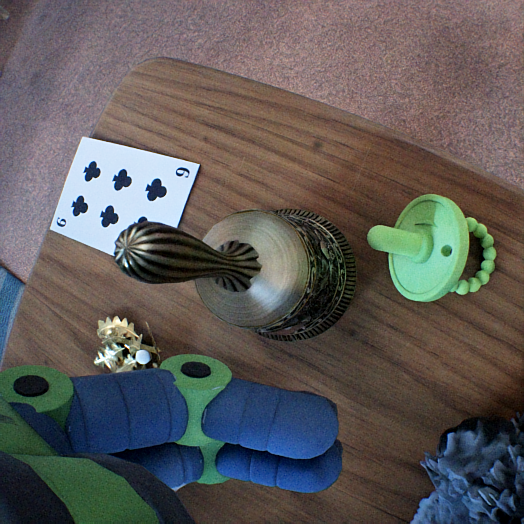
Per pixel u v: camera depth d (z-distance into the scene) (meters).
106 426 0.070
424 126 0.708
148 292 0.250
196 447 0.090
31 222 0.944
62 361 0.267
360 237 0.218
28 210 0.950
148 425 0.075
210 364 0.090
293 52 0.784
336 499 0.212
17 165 0.974
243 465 0.090
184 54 0.853
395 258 0.205
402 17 0.726
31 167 0.957
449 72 0.698
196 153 0.247
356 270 0.217
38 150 0.955
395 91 0.725
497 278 0.197
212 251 0.127
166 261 0.098
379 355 0.212
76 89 0.934
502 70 0.668
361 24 0.748
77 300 0.265
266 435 0.080
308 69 0.773
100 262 0.261
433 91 0.705
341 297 0.212
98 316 0.260
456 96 0.693
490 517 0.129
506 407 0.191
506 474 0.136
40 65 0.985
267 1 0.807
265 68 0.798
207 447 0.091
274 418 0.080
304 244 0.165
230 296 0.159
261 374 0.228
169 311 0.245
